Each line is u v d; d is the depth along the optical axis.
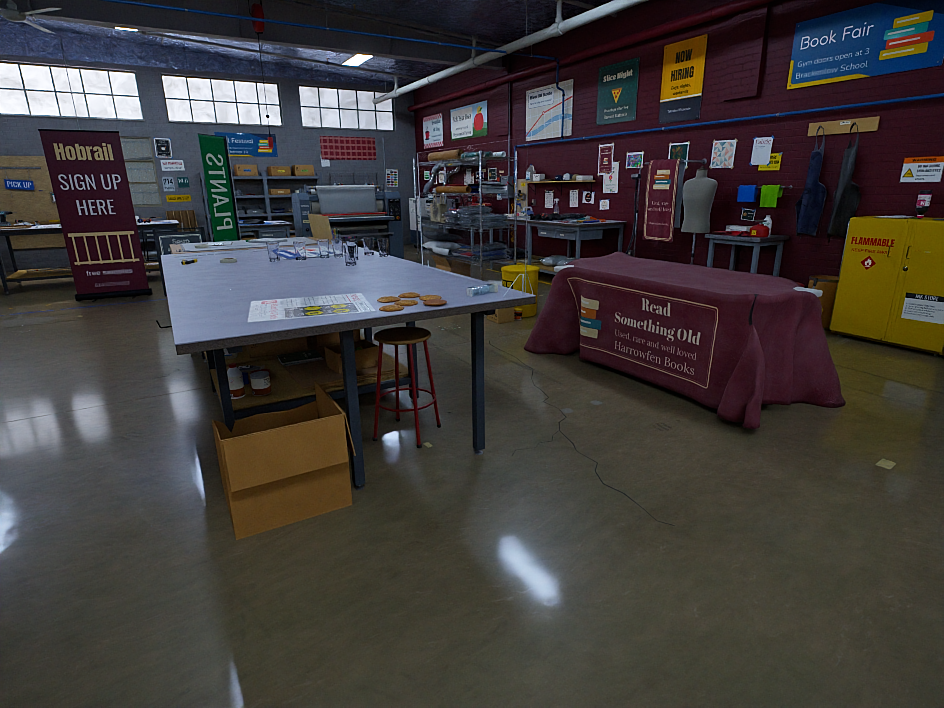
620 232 7.703
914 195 4.720
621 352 4.019
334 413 2.474
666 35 6.615
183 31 7.028
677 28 6.299
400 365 3.779
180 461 2.892
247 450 2.149
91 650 1.710
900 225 4.469
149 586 1.983
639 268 4.372
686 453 2.912
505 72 9.461
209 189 7.236
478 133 10.613
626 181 7.538
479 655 1.674
